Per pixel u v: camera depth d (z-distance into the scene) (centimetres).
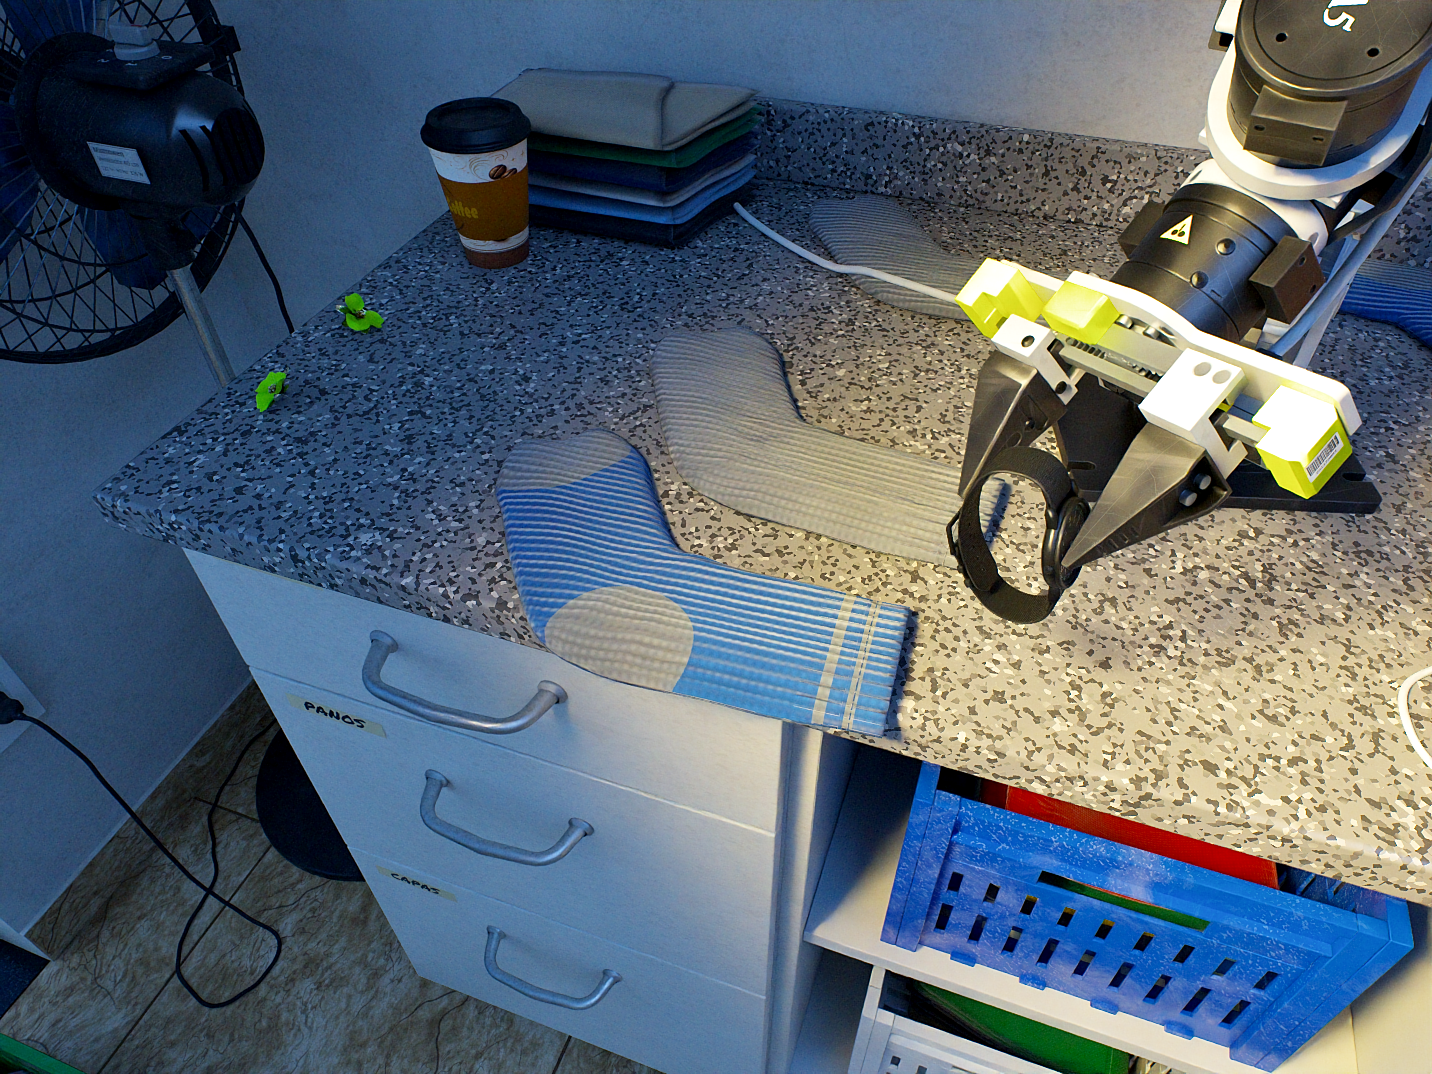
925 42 83.0
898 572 54.6
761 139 90.4
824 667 48.1
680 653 49.0
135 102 76.1
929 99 86.0
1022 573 54.4
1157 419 34.8
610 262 81.1
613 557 53.9
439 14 96.5
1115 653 50.2
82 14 80.8
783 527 57.3
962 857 68.6
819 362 70.0
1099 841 62.1
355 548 56.3
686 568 53.4
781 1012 90.5
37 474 111.3
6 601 111.3
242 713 152.1
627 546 54.6
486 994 112.3
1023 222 85.9
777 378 67.0
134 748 134.3
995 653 50.3
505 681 63.6
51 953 127.7
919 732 47.4
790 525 56.9
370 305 76.2
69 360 90.7
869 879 83.5
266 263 88.7
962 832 66.5
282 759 149.1
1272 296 35.0
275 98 109.9
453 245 83.5
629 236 82.8
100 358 115.5
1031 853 65.4
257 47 106.3
